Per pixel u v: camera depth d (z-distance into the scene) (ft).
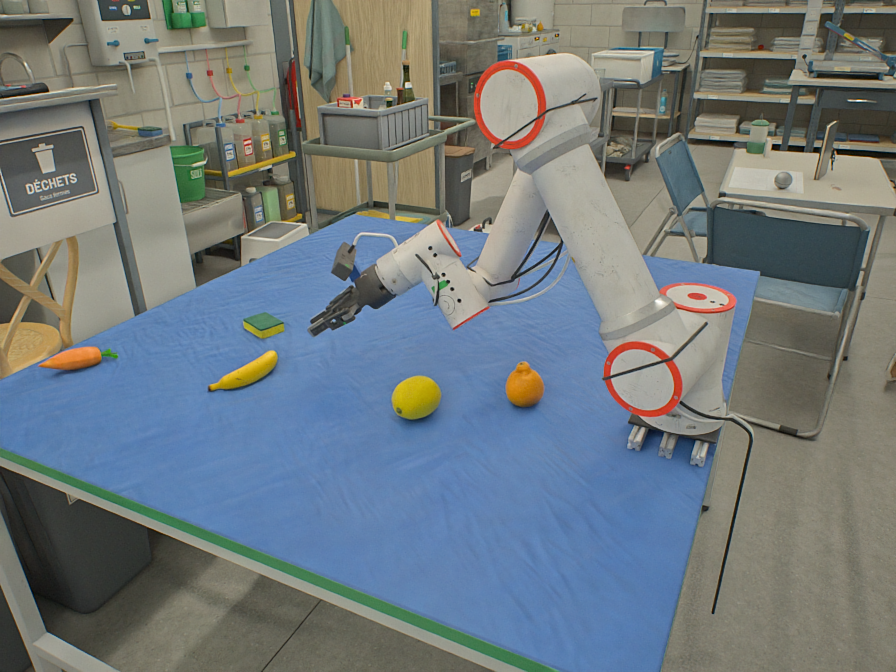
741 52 22.225
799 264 8.105
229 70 13.813
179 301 5.558
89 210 6.462
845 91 15.658
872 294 12.113
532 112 3.046
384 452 3.698
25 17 9.405
